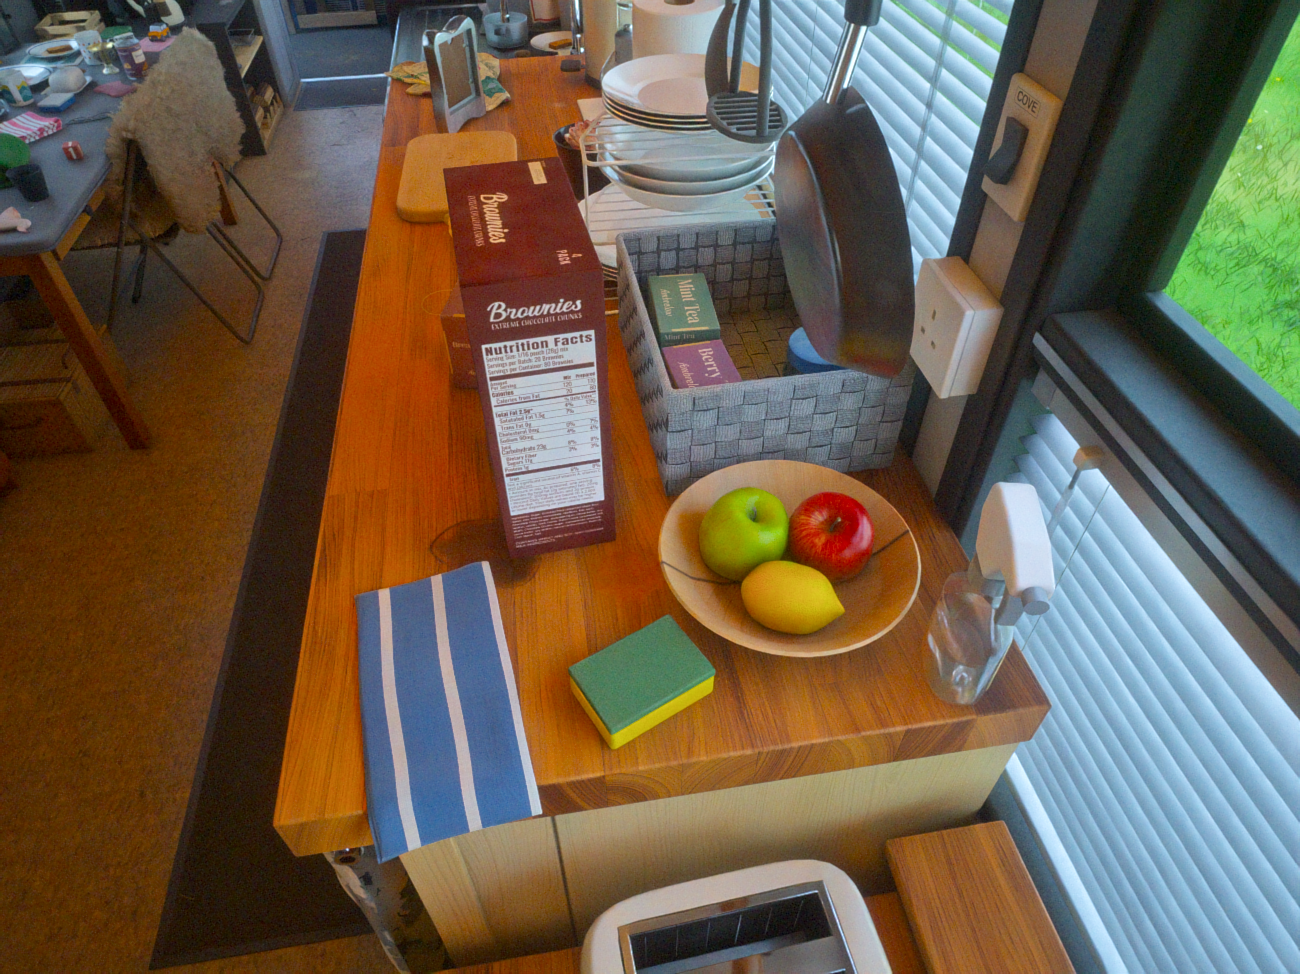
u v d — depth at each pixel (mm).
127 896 1701
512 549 757
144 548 2377
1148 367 568
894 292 504
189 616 2204
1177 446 510
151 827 1802
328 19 5700
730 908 643
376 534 791
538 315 597
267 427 2751
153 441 2707
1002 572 540
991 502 570
